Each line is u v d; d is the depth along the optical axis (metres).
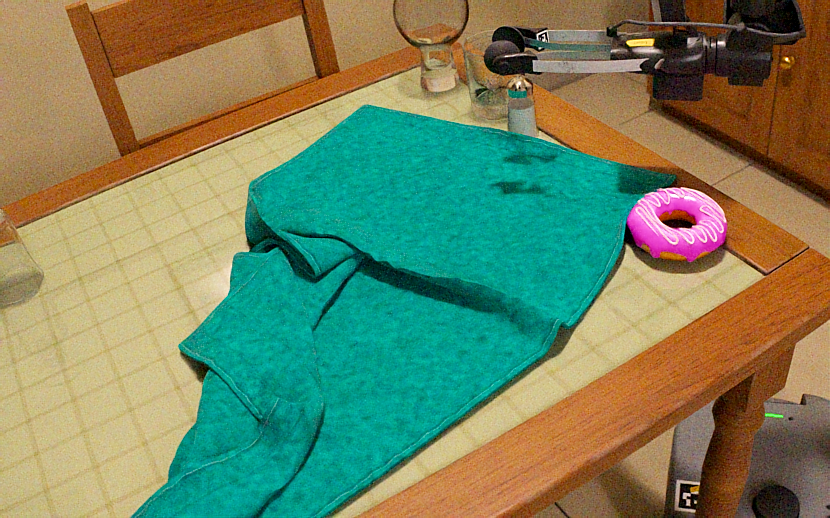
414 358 0.764
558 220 0.897
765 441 1.313
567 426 0.682
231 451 0.683
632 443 0.671
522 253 0.862
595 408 0.692
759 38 0.772
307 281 0.859
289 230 0.917
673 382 0.701
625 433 0.667
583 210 0.905
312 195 1.003
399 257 0.852
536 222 0.900
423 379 0.741
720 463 0.957
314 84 1.252
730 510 1.013
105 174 1.130
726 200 0.889
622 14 2.664
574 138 1.030
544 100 1.116
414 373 0.749
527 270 0.840
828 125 1.853
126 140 1.312
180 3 1.260
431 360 0.759
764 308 0.753
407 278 0.856
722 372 0.701
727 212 0.873
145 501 0.645
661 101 2.526
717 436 0.945
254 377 0.742
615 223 0.876
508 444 0.677
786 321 0.735
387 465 0.673
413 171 1.014
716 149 2.278
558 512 1.452
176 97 2.045
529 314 0.757
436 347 0.771
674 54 0.802
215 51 2.035
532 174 0.973
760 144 2.083
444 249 0.885
